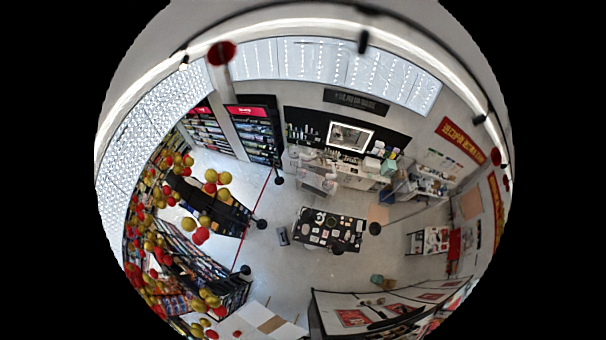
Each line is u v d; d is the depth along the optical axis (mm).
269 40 1477
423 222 2955
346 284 2206
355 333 434
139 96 381
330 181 2872
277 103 2630
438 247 1694
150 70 347
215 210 2042
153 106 867
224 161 4310
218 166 4175
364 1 177
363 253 2684
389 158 2706
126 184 511
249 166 4210
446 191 2675
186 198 2166
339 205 3510
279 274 2397
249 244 2802
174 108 1321
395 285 1914
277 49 1617
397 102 1797
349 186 3668
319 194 3380
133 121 546
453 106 1155
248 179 3925
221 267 2156
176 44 298
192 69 1319
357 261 2569
